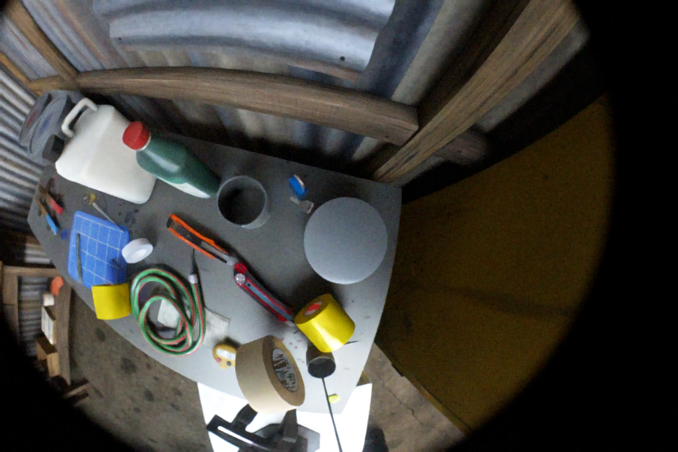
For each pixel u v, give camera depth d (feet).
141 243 1.040
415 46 0.633
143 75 1.076
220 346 0.882
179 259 1.166
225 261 1.121
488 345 0.348
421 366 0.634
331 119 1.028
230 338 0.954
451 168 1.401
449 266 0.881
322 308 0.868
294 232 1.259
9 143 1.503
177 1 0.611
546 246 0.306
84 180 0.738
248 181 1.211
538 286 0.272
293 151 2.021
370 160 1.707
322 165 2.081
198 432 1.465
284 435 0.322
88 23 0.722
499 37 0.318
